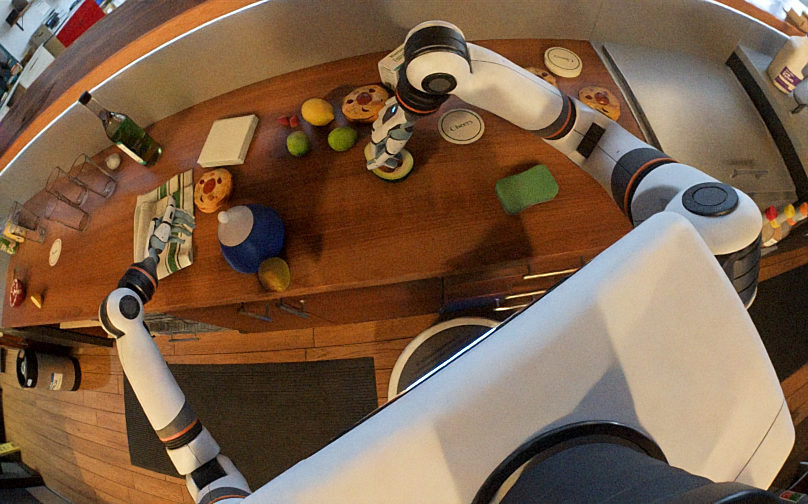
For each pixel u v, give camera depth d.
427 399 0.126
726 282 0.121
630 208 0.300
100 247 0.678
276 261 0.554
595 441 0.109
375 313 1.113
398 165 0.581
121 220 0.691
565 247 0.562
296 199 0.639
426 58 0.287
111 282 0.642
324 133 0.679
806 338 1.044
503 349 0.128
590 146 0.444
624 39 0.686
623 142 0.345
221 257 0.622
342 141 0.622
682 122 0.604
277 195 0.647
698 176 0.215
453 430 0.117
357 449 0.121
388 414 0.130
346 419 1.259
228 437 1.267
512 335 0.131
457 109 0.661
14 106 0.693
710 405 0.105
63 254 0.699
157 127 0.772
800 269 1.161
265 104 0.729
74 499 1.168
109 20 0.624
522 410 0.116
